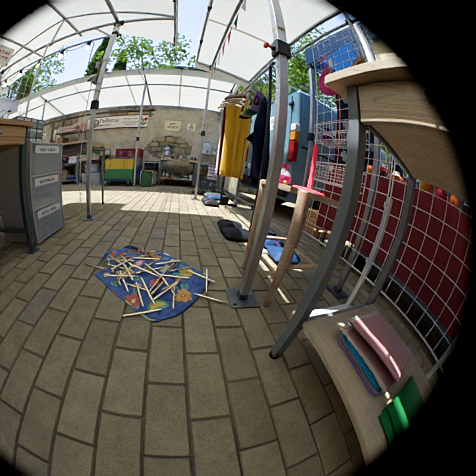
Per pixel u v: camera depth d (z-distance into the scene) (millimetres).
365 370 170
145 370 381
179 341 485
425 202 299
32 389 219
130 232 1202
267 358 433
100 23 582
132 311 570
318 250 1321
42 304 492
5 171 624
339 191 1081
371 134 1038
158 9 469
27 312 433
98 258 846
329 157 1736
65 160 3490
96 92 920
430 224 278
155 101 3288
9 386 180
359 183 216
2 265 606
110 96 2843
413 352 223
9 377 203
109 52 738
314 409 246
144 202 2112
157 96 3065
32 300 491
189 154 4153
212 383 363
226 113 1610
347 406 133
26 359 284
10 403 139
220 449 193
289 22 380
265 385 350
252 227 806
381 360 146
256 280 825
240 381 372
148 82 2498
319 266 316
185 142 4007
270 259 1052
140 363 397
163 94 2983
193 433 234
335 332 308
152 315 556
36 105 2250
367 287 798
